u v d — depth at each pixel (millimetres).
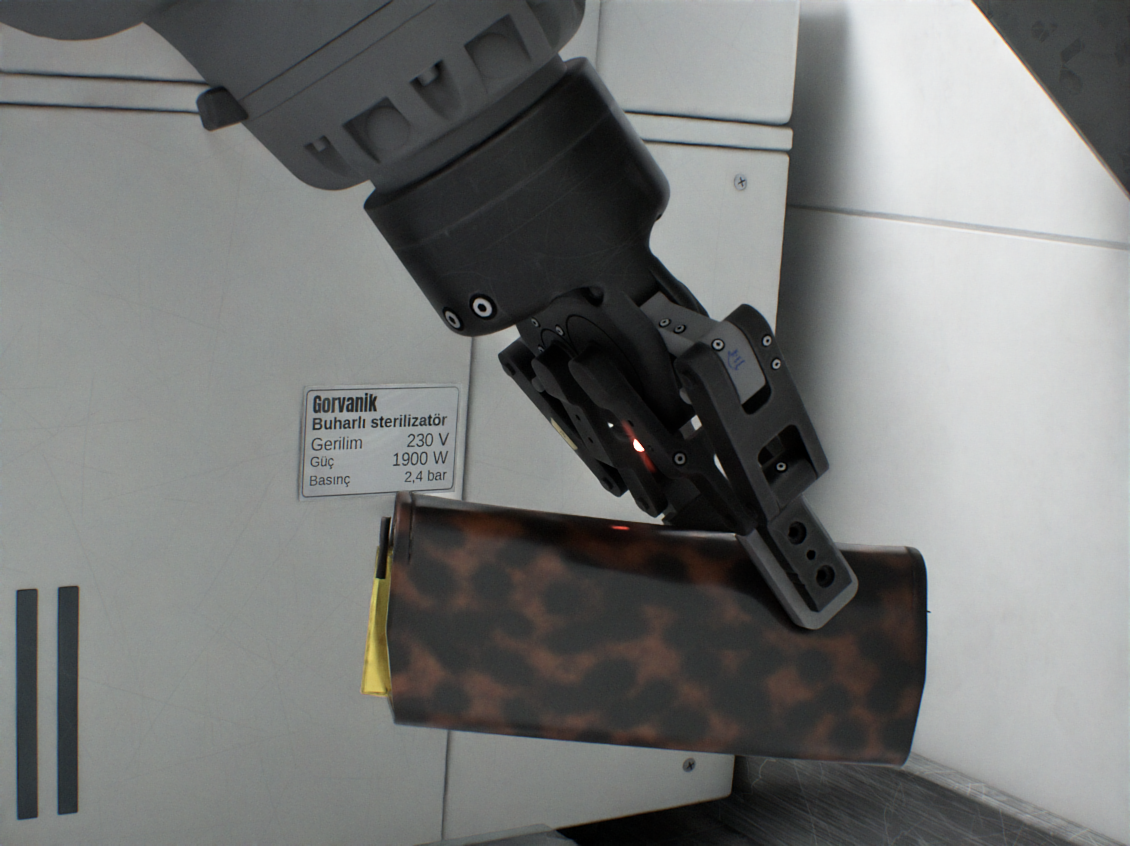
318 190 676
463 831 766
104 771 668
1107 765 690
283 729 709
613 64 739
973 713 751
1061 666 710
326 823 727
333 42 439
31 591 639
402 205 474
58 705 653
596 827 846
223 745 695
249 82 455
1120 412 681
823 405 826
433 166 471
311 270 681
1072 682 705
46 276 623
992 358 737
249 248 665
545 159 466
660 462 503
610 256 475
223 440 673
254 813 708
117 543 656
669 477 508
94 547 651
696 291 784
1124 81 633
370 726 731
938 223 760
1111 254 682
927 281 767
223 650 688
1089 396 694
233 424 674
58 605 646
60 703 653
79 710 659
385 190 487
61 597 646
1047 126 706
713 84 769
